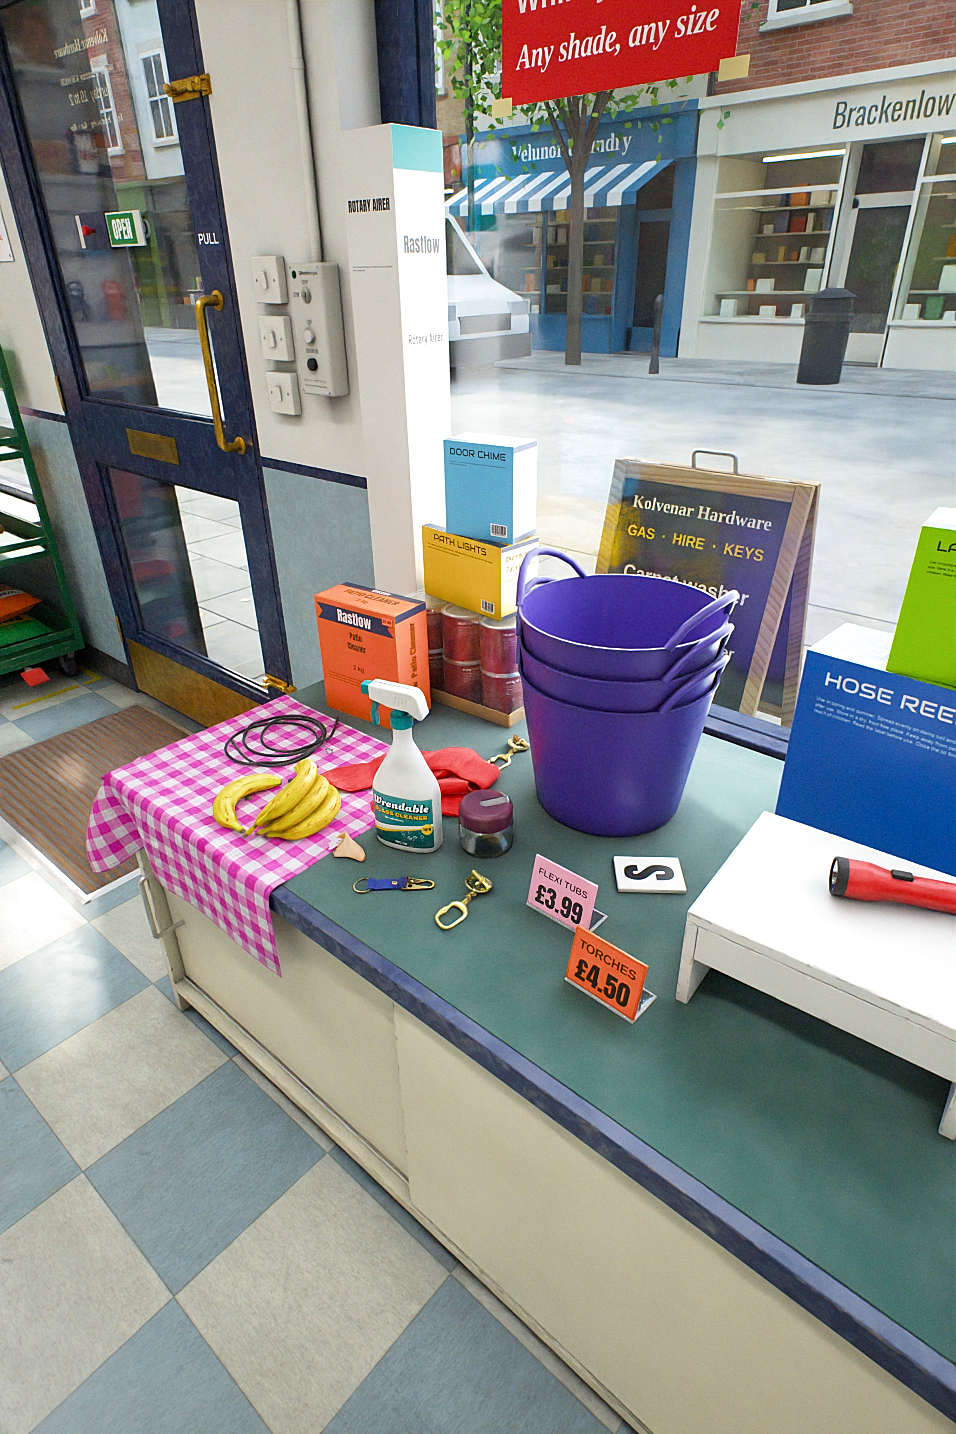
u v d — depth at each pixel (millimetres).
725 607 1162
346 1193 1386
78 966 1851
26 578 3372
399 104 1475
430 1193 1217
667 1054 913
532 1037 935
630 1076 889
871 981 820
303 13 1420
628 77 1239
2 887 2095
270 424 1909
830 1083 878
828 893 935
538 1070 896
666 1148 816
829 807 1181
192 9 1587
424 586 1644
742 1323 817
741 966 897
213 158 1702
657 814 1247
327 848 1246
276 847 1251
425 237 1437
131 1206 1375
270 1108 1528
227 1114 1520
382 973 1024
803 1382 787
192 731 2789
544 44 1303
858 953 854
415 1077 1105
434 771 1395
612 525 2330
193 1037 1673
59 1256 1310
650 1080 884
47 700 3012
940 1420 684
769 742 1482
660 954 1044
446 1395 1140
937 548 965
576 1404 1129
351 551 1886
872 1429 746
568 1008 971
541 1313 1116
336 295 1596
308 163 1515
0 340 2692
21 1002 1763
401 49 1436
